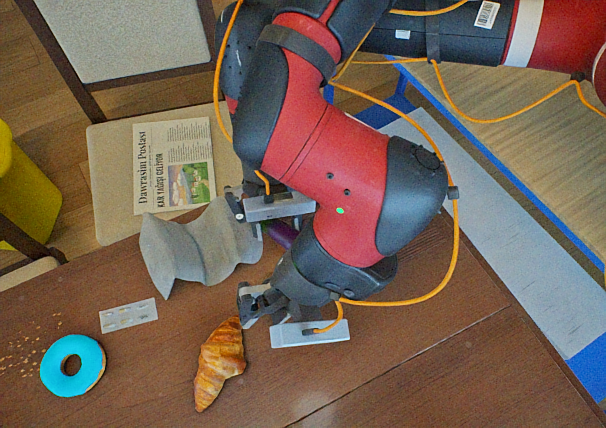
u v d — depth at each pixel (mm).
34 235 1571
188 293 813
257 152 388
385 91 1947
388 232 415
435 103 1029
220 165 1242
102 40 1097
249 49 499
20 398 741
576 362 1360
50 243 1657
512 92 1007
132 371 760
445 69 1031
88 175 1771
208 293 813
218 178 1226
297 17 385
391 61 596
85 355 736
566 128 970
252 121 381
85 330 786
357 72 1987
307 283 504
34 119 1875
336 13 385
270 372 761
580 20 513
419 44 579
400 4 564
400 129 1569
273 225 712
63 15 1022
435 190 398
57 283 819
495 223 1429
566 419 735
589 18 508
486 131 965
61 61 1124
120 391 747
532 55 550
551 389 754
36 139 1836
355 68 1996
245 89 392
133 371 760
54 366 732
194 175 1223
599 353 1371
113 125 1291
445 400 746
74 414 733
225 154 1256
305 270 491
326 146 383
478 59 575
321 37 386
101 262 836
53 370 729
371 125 1696
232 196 654
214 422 730
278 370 762
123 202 1194
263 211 599
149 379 755
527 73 1029
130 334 784
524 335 789
